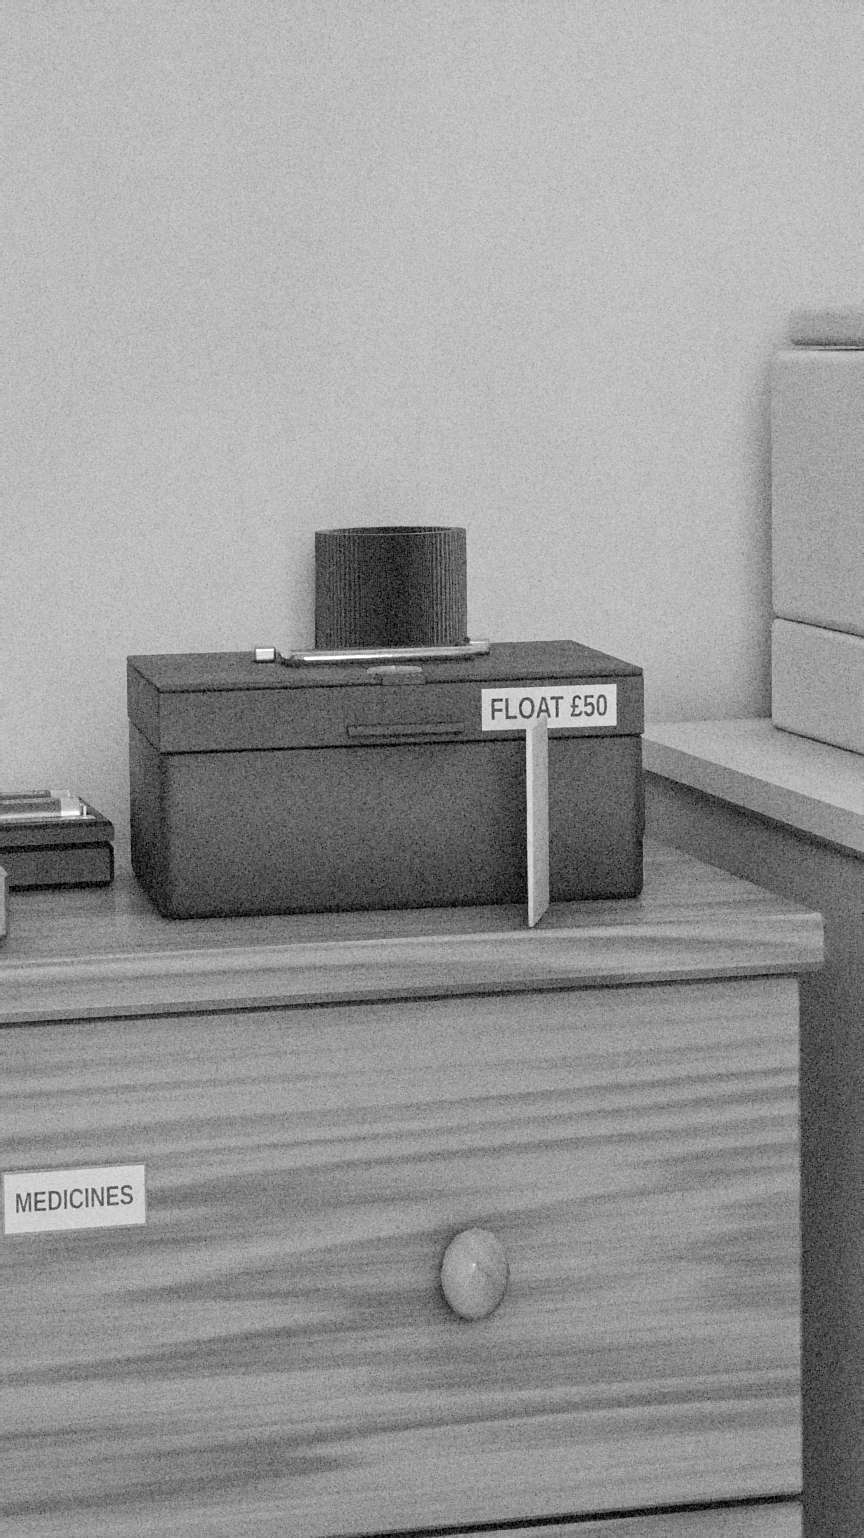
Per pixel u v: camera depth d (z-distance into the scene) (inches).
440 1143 74.26
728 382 92.33
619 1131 75.13
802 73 92.30
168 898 76.17
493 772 77.09
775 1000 75.74
